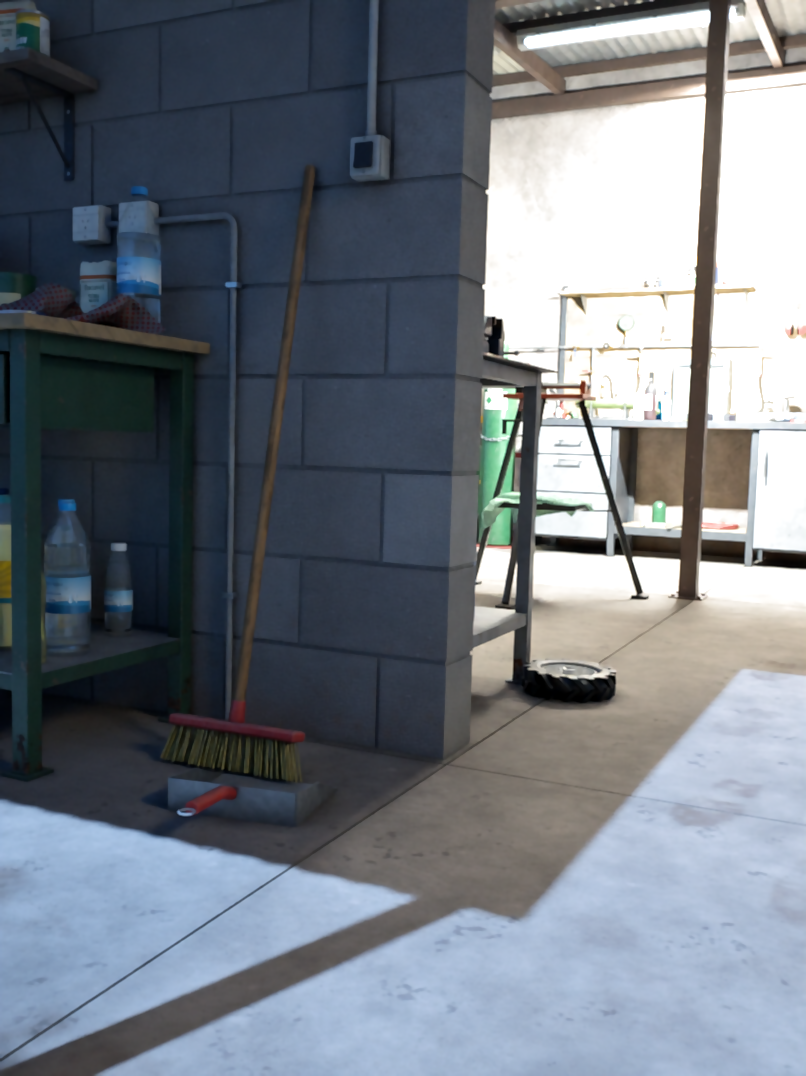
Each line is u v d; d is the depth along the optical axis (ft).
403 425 7.209
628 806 6.407
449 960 4.419
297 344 7.524
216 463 7.918
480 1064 3.680
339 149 7.264
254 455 7.751
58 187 8.359
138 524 8.264
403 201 7.089
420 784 6.710
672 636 12.413
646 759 7.400
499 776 6.920
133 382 7.492
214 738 6.882
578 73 22.637
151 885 5.076
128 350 7.200
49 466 8.618
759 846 5.812
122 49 7.998
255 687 7.896
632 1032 3.911
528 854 5.602
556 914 4.887
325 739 7.664
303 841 5.693
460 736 7.534
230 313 7.665
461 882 5.216
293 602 7.700
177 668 7.976
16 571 6.514
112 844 5.573
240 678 6.875
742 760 7.444
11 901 4.858
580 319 23.304
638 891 5.170
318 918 4.775
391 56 7.048
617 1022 3.977
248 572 7.852
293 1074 3.590
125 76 8.005
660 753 7.558
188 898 4.944
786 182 21.375
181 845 5.587
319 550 7.572
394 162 7.098
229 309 7.767
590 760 7.338
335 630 7.563
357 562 7.459
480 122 7.115
